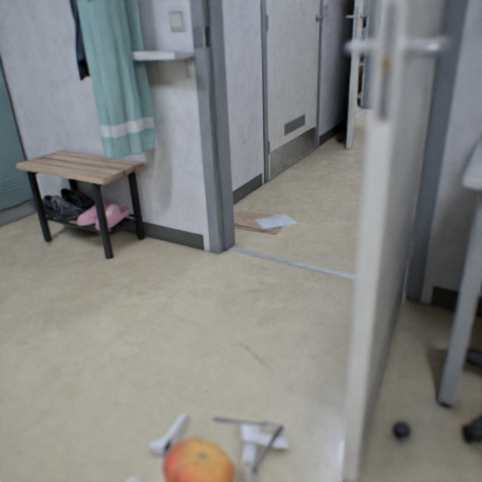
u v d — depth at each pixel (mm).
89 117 2449
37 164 2405
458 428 1335
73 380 1585
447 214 1708
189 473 1107
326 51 3872
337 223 2641
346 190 3111
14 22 2442
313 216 2745
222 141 2156
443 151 1617
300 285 2065
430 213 1729
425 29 1037
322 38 3743
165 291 2071
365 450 1283
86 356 1695
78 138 2560
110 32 1833
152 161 2349
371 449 1285
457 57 1479
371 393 1200
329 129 4306
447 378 1363
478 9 1408
